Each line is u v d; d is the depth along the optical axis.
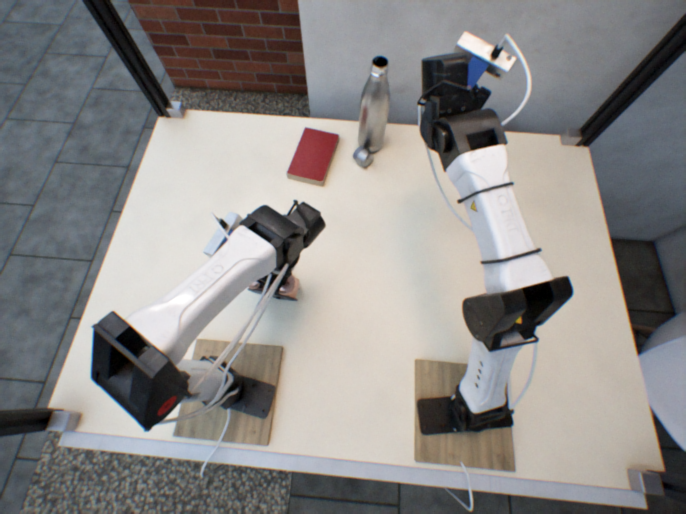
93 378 0.395
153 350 0.350
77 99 2.225
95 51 2.399
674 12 0.794
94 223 1.874
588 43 0.877
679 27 0.723
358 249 0.908
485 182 0.423
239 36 1.896
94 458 1.445
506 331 0.456
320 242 0.916
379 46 0.931
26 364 1.590
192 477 1.418
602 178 1.373
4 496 1.392
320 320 0.835
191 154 1.029
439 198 0.969
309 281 0.874
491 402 0.583
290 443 0.734
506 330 0.455
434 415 0.729
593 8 0.800
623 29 0.838
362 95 0.859
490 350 0.474
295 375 0.787
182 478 1.416
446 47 0.918
